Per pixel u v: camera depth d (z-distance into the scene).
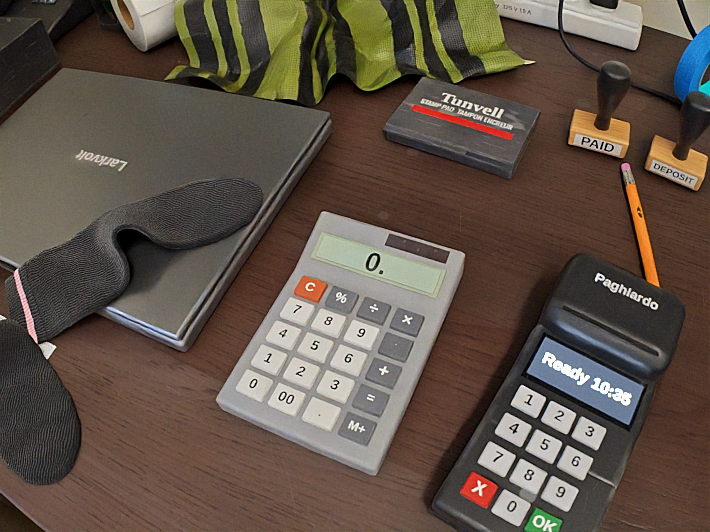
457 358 0.338
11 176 0.451
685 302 0.342
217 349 0.357
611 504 0.272
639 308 0.289
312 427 0.307
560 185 0.416
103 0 0.609
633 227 0.385
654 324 0.281
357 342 0.334
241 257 0.385
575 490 0.251
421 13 0.533
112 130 0.471
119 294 0.356
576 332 0.295
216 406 0.333
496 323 0.350
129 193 0.418
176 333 0.338
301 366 0.327
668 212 0.391
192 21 0.528
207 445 0.318
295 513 0.289
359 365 0.324
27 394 0.342
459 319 0.354
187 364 0.352
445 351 0.341
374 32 0.556
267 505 0.293
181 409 0.333
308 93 0.504
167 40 0.609
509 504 0.251
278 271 0.391
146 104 0.489
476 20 0.535
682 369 0.314
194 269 0.366
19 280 0.381
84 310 0.354
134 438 0.323
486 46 0.535
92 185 0.429
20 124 0.499
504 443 0.273
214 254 0.373
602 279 0.302
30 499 0.301
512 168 0.413
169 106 0.483
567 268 0.315
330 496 0.294
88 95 0.513
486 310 0.356
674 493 0.269
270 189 0.405
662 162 0.400
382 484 0.295
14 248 0.396
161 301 0.353
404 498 0.289
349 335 0.337
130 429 0.327
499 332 0.345
